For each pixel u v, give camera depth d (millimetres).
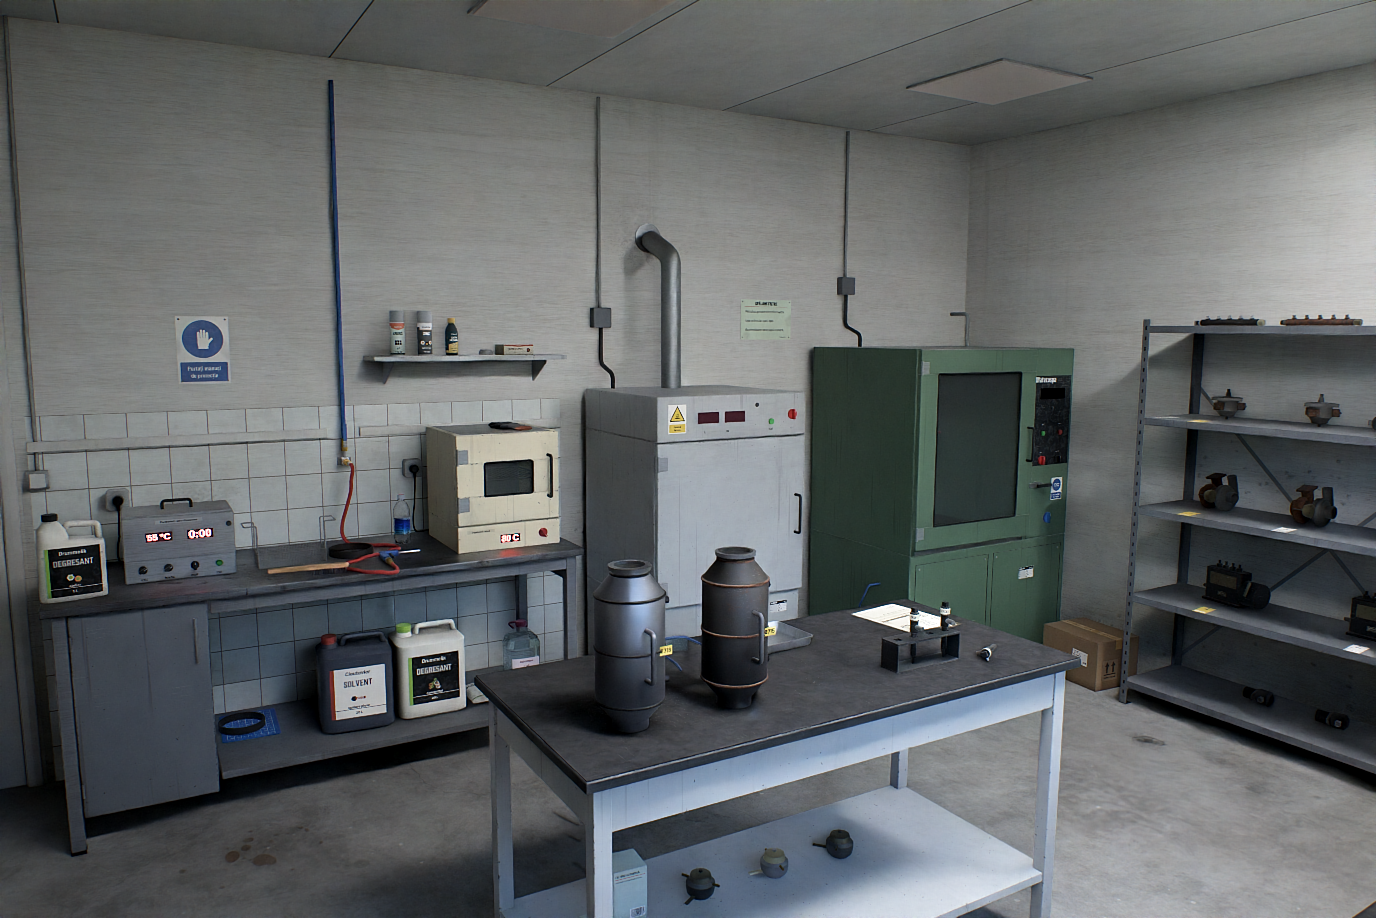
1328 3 3376
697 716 2408
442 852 3415
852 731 2467
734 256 5284
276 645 4298
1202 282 4822
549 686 2608
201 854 3381
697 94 4796
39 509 3787
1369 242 4154
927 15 3576
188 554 3633
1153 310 5064
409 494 4527
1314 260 4355
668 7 3506
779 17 3613
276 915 3030
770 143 5321
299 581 3615
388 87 4281
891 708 2479
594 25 3667
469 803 3776
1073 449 5550
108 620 3329
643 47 4004
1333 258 4285
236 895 3135
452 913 3052
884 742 2528
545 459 4232
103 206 3787
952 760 4172
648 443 4276
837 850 2999
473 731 4463
